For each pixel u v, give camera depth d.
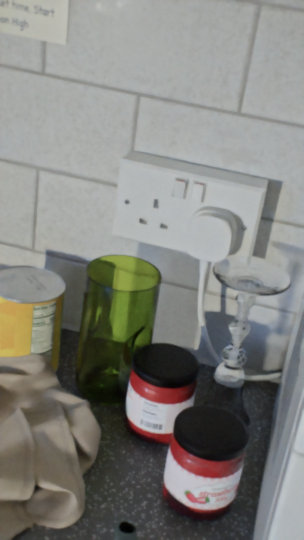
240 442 0.659
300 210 0.785
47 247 0.881
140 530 0.667
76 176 0.831
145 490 0.708
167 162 0.785
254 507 0.708
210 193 0.765
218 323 0.869
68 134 0.812
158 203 0.794
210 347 0.839
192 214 0.780
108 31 0.754
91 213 0.847
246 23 0.719
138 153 0.797
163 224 0.803
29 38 0.777
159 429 0.751
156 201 0.793
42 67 0.787
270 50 0.724
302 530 0.468
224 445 0.653
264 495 0.623
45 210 0.860
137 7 0.737
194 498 0.670
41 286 0.799
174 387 0.727
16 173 0.848
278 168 0.772
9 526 0.638
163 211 0.786
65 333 0.911
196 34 0.734
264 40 0.721
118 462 0.735
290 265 0.815
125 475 0.721
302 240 0.799
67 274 0.890
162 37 0.743
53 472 0.682
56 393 0.788
